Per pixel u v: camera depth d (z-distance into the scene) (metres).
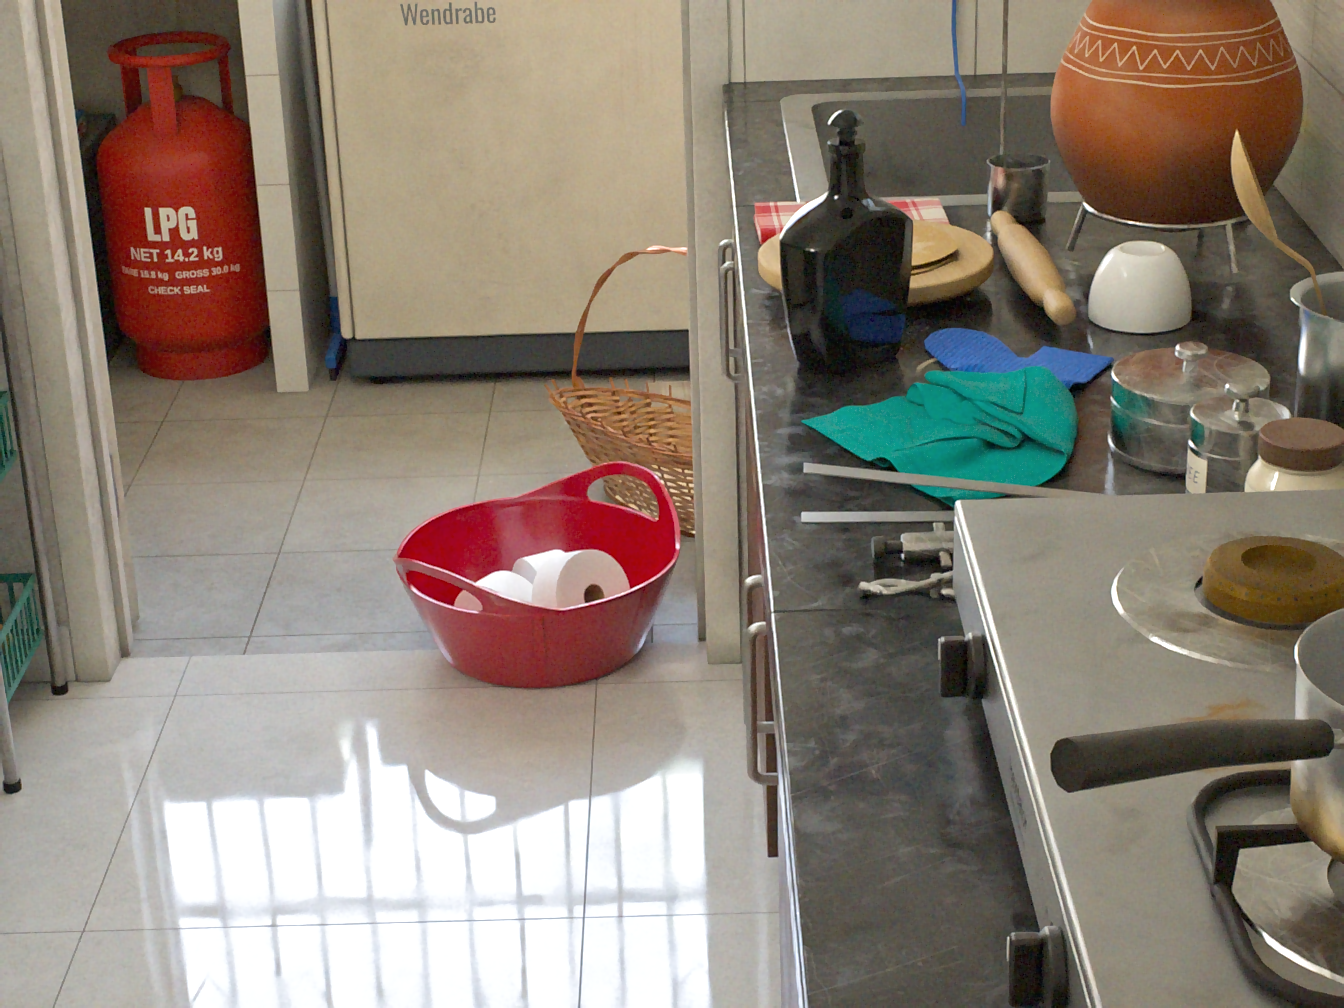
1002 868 1.413
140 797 3.206
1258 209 1.836
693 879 2.981
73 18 4.771
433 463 4.237
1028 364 2.153
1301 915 1.180
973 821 1.462
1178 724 1.071
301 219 4.553
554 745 3.300
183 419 4.469
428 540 3.623
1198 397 1.911
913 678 1.633
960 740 1.554
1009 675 1.422
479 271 4.482
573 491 3.701
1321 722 1.115
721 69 3.163
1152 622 1.475
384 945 2.869
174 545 3.950
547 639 3.372
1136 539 1.591
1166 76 2.292
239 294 4.603
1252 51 2.301
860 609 1.734
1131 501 1.647
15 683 3.290
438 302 4.506
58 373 3.327
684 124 3.274
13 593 3.414
